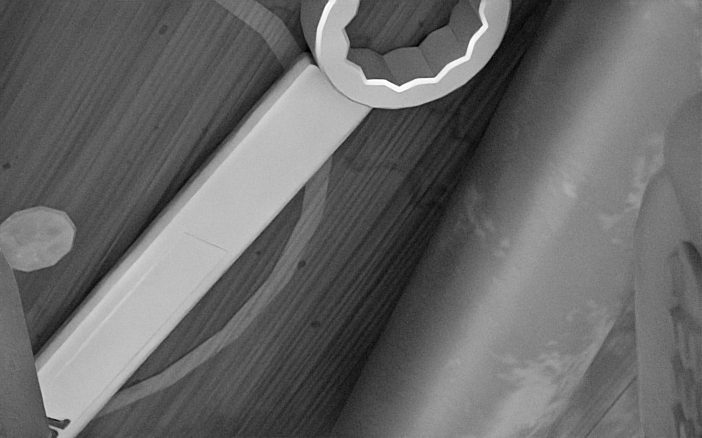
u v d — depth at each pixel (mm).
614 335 381
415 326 334
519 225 316
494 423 333
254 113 313
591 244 313
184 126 315
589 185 308
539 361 327
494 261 320
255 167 318
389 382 340
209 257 327
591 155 305
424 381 334
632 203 310
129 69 305
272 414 365
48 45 298
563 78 305
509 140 315
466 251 324
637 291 146
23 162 310
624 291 325
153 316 331
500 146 317
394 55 317
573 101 304
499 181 317
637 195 309
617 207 310
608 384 390
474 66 314
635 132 303
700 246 136
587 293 320
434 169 338
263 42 309
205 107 314
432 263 331
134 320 331
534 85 310
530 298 320
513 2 320
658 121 301
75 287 330
